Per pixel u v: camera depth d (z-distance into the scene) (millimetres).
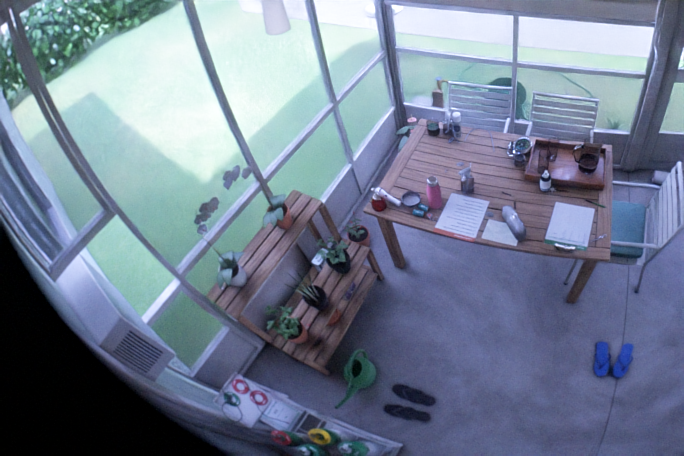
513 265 2065
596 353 1351
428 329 1629
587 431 828
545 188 1839
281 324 1117
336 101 2301
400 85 3103
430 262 2114
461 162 2108
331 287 1549
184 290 973
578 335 1504
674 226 1459
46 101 583
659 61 2319
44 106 571
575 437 803
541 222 1667
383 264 2086
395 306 1779
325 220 1774
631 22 2229
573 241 1527
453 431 939
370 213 1756
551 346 1462
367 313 1713
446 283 1955
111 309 438
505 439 865
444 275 2015
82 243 560
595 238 1535
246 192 1523
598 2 2266
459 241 2279
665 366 1126
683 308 1486
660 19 2142
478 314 1728
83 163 691
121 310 496
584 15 2326
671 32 2220
